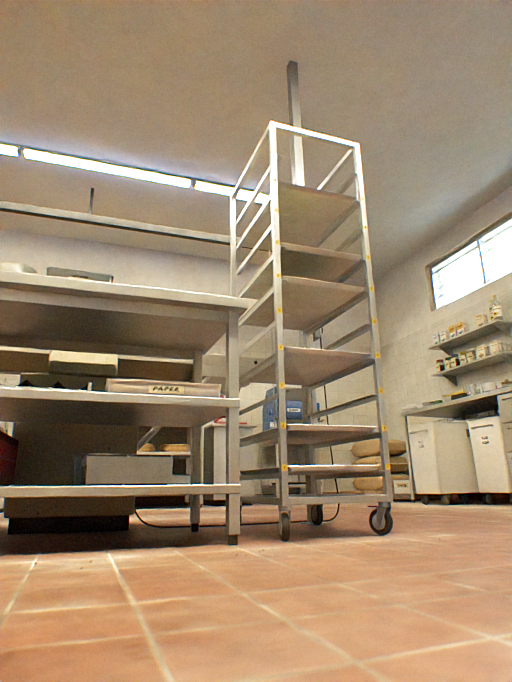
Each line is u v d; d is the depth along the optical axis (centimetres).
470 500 480.0
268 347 605.7
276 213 201.1
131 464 156.5
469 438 417.5
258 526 234.0
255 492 548.5
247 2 286.1
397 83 347.5
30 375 224.1
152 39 309.2
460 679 46.8
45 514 210.3
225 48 317.1
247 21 298.3
